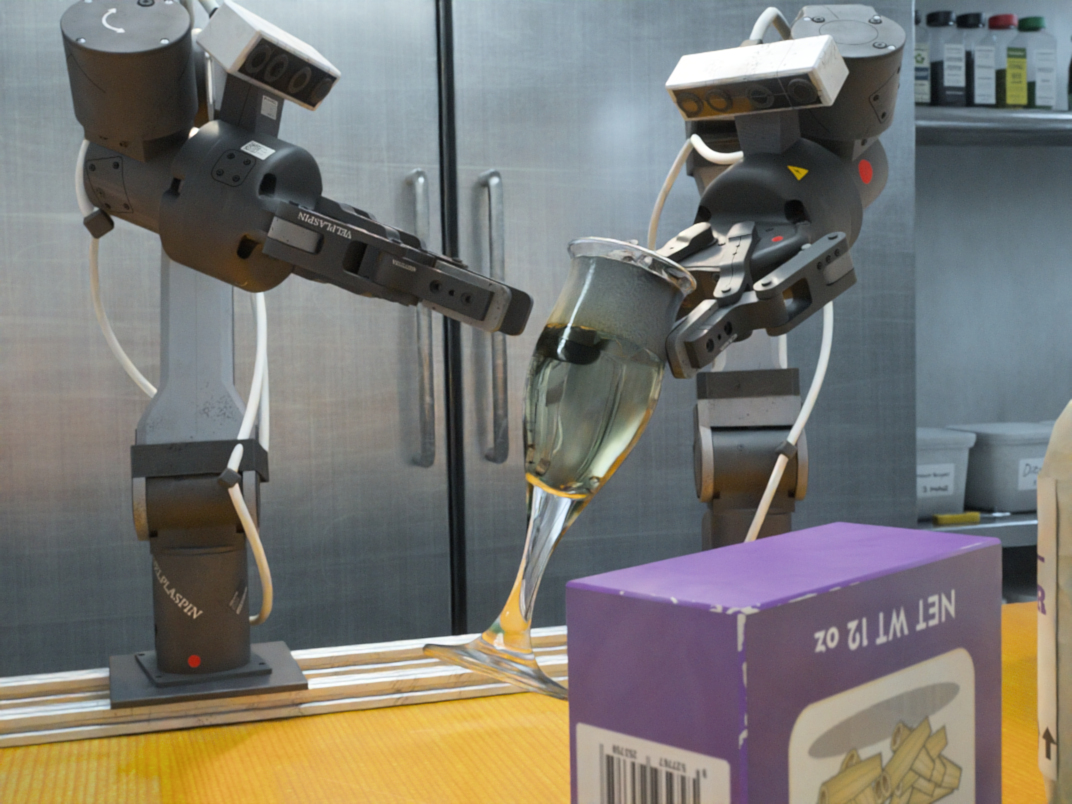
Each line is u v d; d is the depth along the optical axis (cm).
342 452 176.3
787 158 70.0
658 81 186.7
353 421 176.5
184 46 63.7
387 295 61.0
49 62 163.6
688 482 190.9
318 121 173.4
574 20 182.8
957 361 297.3
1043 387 304.2
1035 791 75.9
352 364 176.1
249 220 63.5
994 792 40.3
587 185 184.4
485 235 180.5
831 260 64.1
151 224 67.4
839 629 34.1
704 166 107.8
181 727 91.0
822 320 195.9
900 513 201.2
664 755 33.1
